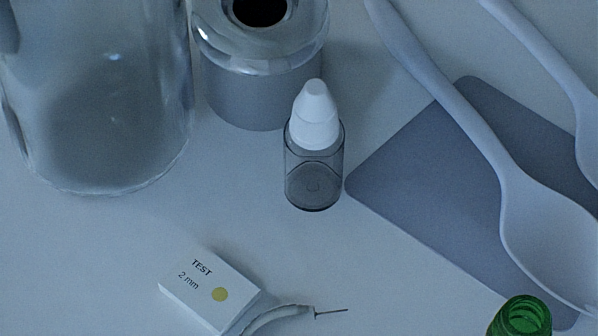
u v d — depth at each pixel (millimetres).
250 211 561
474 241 552
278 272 548
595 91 589
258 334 535
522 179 553
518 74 593
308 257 551
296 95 563
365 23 605
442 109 582
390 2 611
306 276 547
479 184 563
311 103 509
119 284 545
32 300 541
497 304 541
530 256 543
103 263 549
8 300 541
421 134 576
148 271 548
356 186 564
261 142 576
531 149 572
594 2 611
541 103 586
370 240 554
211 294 536
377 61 596
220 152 574
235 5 579
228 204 562
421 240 553
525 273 545
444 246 551
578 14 608
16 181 567
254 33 537
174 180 567
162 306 540
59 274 547
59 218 559
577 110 570
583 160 562
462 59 596
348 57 597
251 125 573
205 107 584
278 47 534
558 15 608
